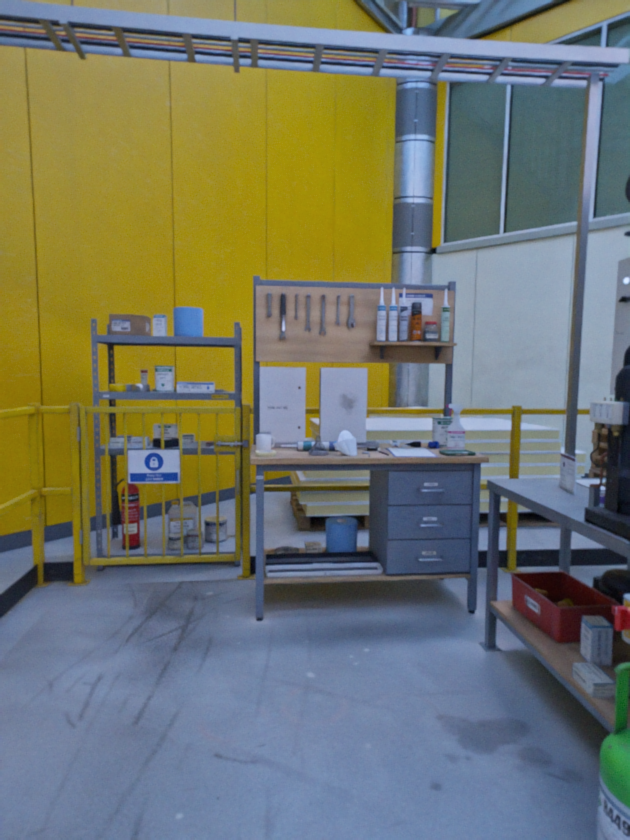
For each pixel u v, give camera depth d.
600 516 1.683
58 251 3.983
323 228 6.375
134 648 2.483
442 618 2.816
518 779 1.711
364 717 1.998
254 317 3.121
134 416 4.552
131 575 3.378
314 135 6.146
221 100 5.078
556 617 2.093
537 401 6.856
